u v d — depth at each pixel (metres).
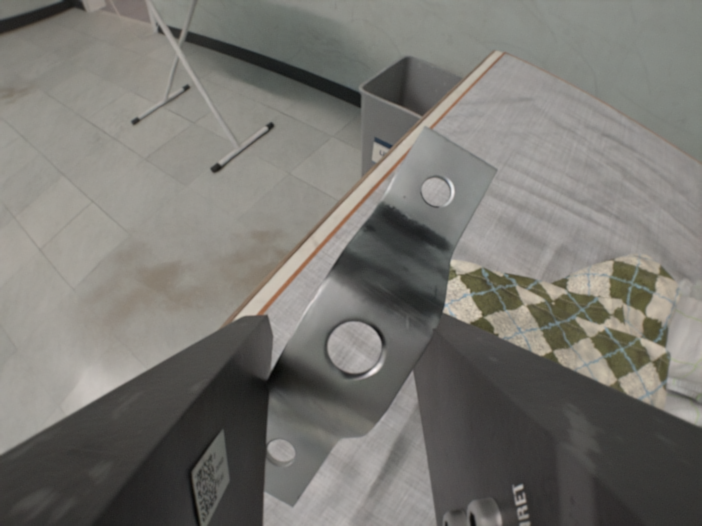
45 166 1.531
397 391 0.077
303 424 0.106
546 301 0.261
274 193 1.508
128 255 1.309
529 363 0.053
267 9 1.682
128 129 1.680
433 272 0.091
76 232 1.345
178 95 1.838
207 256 1.333
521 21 1.122
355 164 1.626
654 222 0.350
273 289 0.278
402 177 0.107
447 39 1.339
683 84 0.931
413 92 1.291
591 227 0.335
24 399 0.991
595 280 0.273
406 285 0.081
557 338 0.243
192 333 1.180
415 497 0.210
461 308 0.252
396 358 0.077
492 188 0.348
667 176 0.399
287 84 1.923
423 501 0.209
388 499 0.209
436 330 0.076
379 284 0.079
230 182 1.525
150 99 1.816
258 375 0.082
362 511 0.204
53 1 2.448
